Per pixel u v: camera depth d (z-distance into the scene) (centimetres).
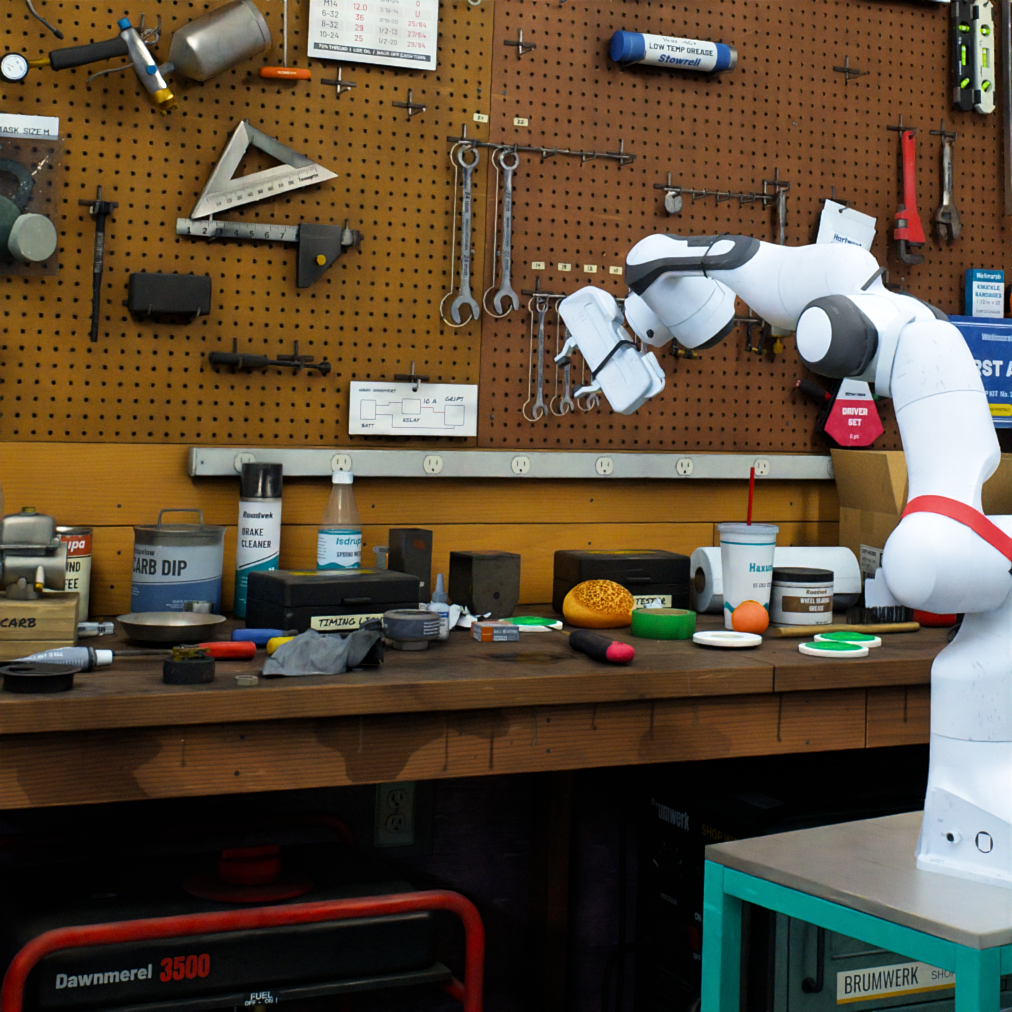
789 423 351.5
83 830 274.2
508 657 261.7
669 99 345.6
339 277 313.9
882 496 330.4
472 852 317.3
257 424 305.5
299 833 305.1
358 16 317.1
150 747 225.7
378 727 238.8
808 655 274.0
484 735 245.2
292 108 315.1
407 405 315.6
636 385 280.7
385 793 312.2
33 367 290.2
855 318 233.1
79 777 221.6
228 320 304.7
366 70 321.7
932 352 227.7
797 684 264.9
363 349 314.8
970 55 373.5
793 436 351.9
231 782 229.7
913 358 228.2
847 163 362.5
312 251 309.4
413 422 315.7
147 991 235.0
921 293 368.0
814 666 266.4
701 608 320.1
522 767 247.3
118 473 294.8
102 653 239.6
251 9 299.5
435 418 317.6
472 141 326.7
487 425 323.9
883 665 271.8
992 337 363.1
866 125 368.3
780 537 349.0
